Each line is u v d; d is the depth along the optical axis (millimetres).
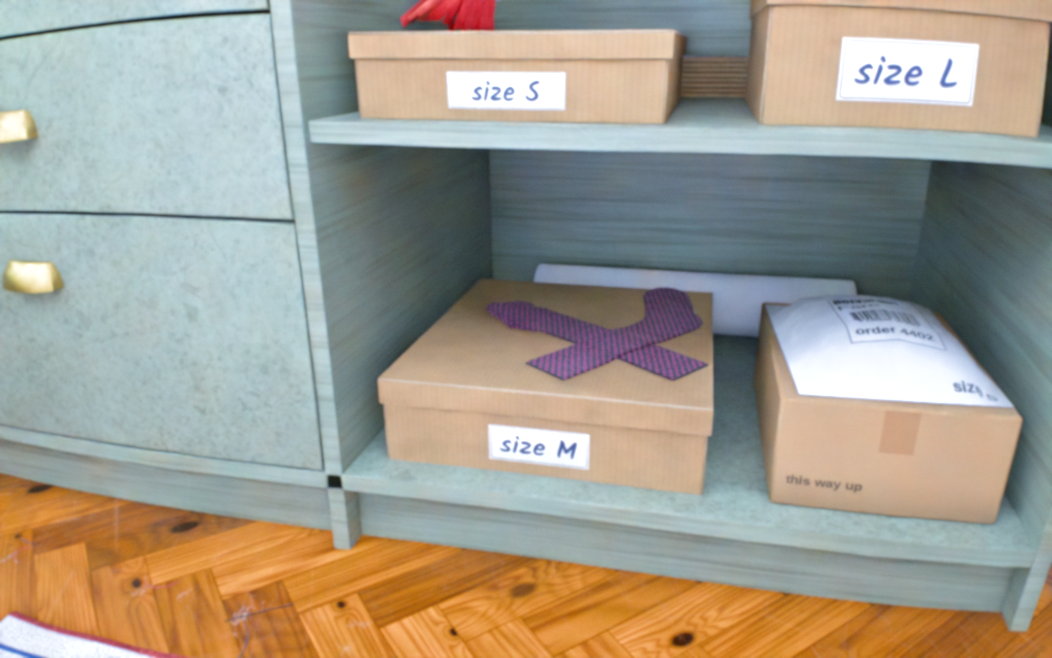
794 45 612
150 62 689
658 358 842
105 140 728
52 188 762
